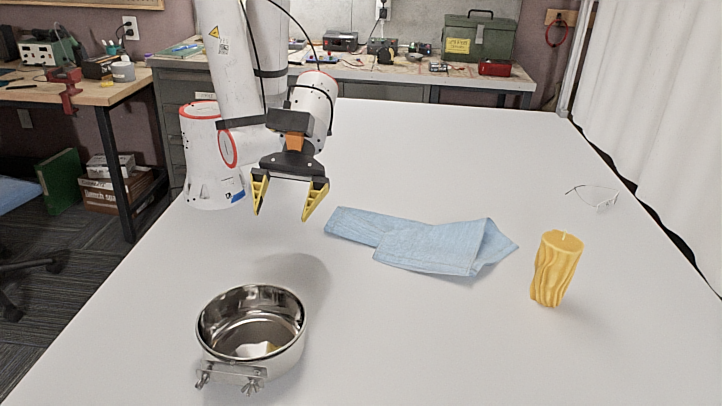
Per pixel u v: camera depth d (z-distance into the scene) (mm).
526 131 1612
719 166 950
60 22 2442
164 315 786
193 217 1053
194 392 659
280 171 798
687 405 670
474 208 1140
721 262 889
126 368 688
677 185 1070
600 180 1304
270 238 995
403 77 1888
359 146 1438
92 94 1988
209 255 935
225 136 872
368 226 998
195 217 1054
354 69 1913
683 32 1107
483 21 2026
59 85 2082
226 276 881
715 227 922
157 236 984
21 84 2078
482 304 843
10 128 2773
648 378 711
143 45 2463
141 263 903
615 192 1245
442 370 711
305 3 2284
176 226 1019
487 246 997
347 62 1993
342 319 797
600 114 1504
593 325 807
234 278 877
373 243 975
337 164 1322
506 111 1789
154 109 2518
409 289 871
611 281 915
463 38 2052
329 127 847
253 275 887
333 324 786
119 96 2035
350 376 695
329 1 2270
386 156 1382
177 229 1009
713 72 976
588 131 1570
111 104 1982
